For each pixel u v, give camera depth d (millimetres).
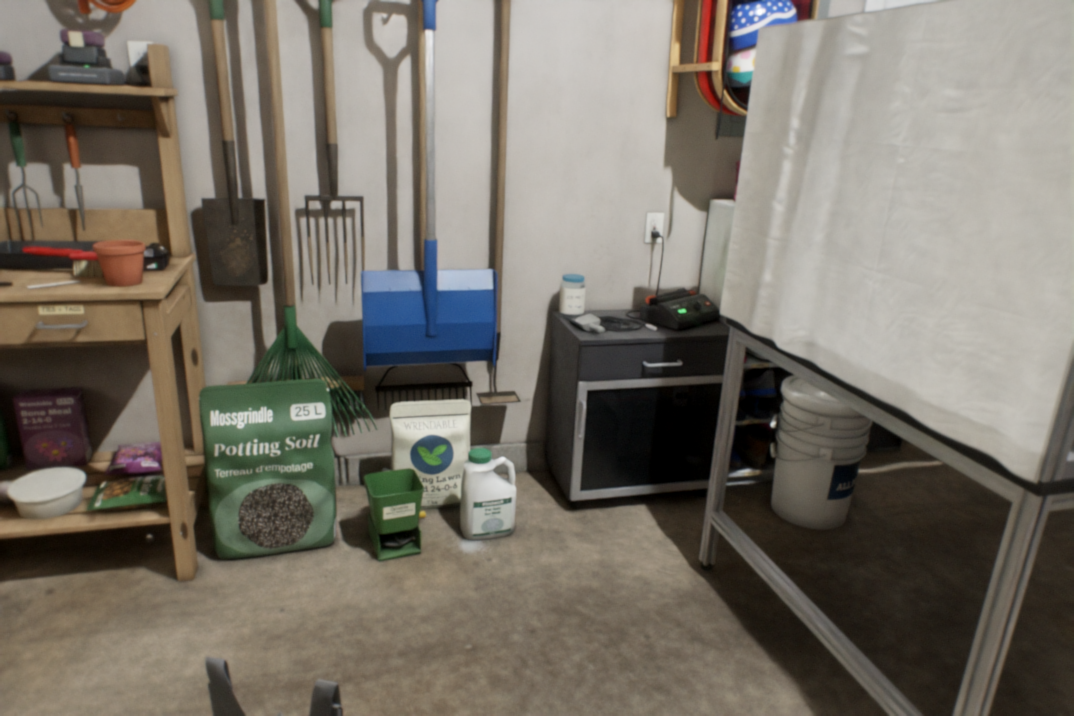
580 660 1991
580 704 1846
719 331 2625
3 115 2149
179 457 2116
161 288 1974
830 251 1693
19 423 2347
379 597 2205
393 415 2566
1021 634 2176
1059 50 1150
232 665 1924
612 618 2159
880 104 1515
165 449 2097
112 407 2535
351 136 2442
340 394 2541
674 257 2871
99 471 2411
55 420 2373
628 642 2066
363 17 2338
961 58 1330
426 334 2485
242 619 2091
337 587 2241
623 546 2512
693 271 2911
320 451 2318
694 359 2593
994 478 1344
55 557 2329
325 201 2432
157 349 2004
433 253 2389
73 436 2404
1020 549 1292
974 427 1346
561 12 2478
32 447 2380
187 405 2595
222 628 2053
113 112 2212
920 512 2816
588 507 2744
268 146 2391
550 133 2599
